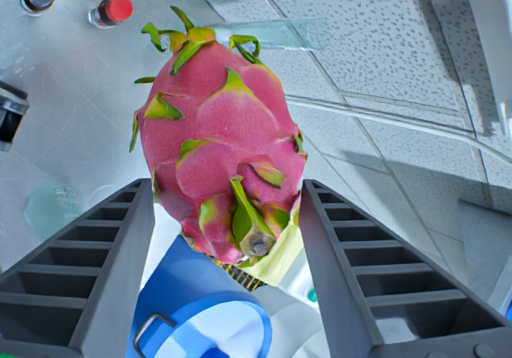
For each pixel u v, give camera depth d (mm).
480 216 574
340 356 92
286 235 1257
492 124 386
